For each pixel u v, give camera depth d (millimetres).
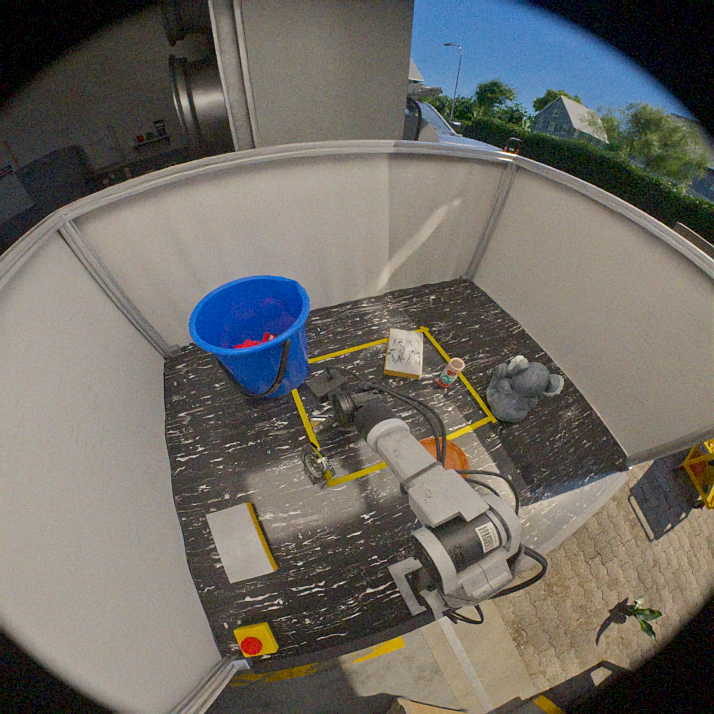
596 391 642
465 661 698
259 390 665
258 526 490
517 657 663
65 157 1437
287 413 678
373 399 378
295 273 750
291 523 513
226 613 378
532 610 820
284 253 677
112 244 459
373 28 285
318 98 432
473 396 701
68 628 127
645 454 472
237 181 467
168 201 440
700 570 628
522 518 493
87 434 345
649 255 376
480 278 979
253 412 679
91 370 413
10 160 1209
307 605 401
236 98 406
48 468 240
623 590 754
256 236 605
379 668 715
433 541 188
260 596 409
